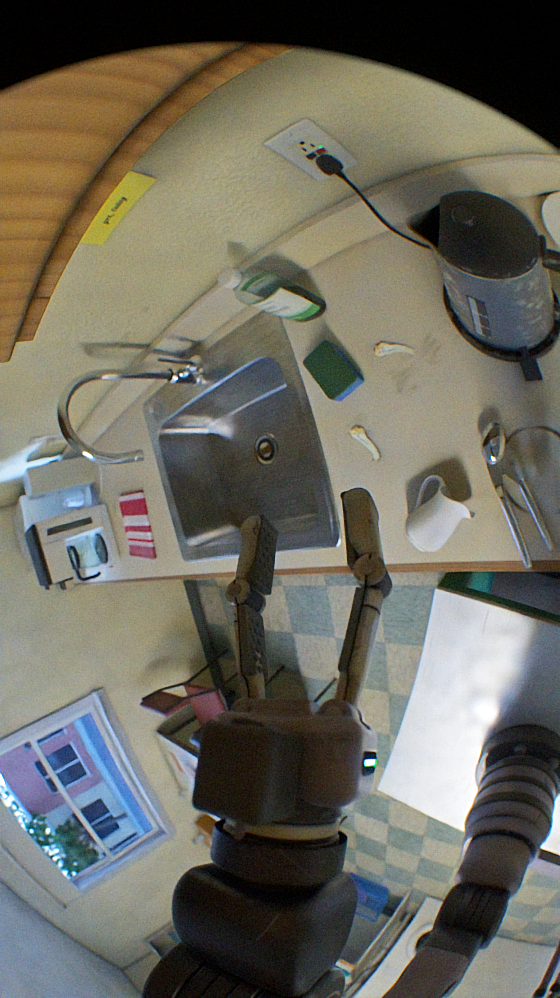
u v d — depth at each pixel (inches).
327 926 2.59
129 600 90.87
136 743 92.10
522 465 13.19
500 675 18.41
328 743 3.48
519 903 45.41
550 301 5.81
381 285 13.86
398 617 59.69
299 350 20.19
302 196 9.15
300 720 3.86
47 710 75.61
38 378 23.94
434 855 67.65
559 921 32.32
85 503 57.40
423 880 72.93
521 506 14.08
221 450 38.48
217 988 2.39
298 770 3.47
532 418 11.65
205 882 3.26
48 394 27.87
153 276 15.53
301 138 4.42
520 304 6.25
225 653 106.43
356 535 4.77
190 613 104.15
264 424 32.75
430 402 15.75
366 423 19.34
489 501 15.48
